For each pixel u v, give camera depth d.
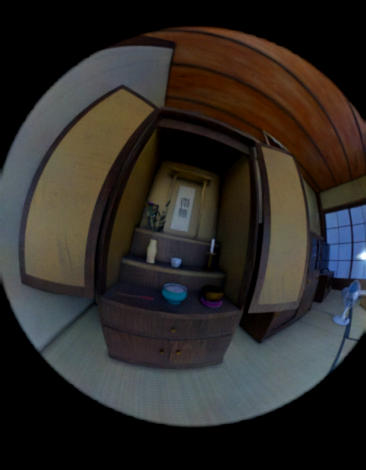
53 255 0.119
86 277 0.190
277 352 0.233
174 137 0.519
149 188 0.648
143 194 0.558
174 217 0.684
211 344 0.270
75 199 0.171
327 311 0.349
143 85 0.295
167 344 0.237
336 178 0.805
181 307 0.318
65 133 0.089
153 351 0.218
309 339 0.195
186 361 0.233
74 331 0.155
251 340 0.407
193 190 0.737
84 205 0.194
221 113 0.862
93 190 0.209
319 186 1.285
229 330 0.302
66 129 0.085
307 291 0.519
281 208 0.351
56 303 0.145
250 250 0.381
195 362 0.238
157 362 0.206
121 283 0.368
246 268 0.376
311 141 0.635
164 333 0.252
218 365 0.242
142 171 0.437
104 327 0.194
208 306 0.345
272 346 0.298
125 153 0.265
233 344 0.396
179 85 0.531
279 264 0.314
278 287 0.296
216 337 0.284
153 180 0.683
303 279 0.279
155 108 0.304
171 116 0.373
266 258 0.329
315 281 0.570
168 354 0.227
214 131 0.432
